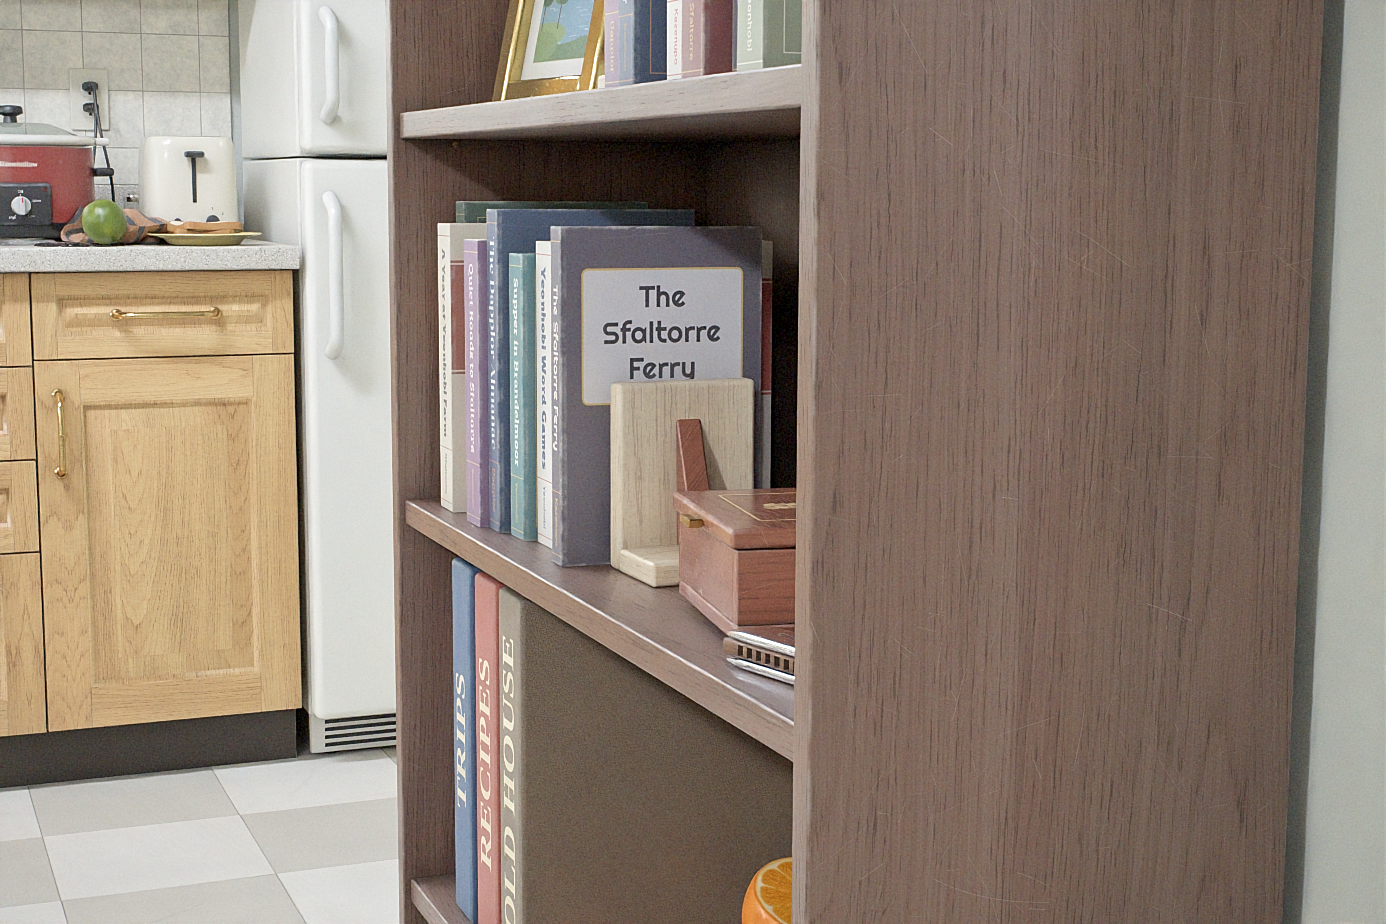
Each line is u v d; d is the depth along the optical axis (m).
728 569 1.116
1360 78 1.003
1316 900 1.064
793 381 1.570
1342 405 1.027
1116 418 0.980
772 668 1.052
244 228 3.932
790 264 1.565
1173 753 1.018
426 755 1.682
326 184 3.399
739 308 1.381
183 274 3.364
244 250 3.364
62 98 3.820
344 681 3.519
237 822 3.243
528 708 1.438
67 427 3.323
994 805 0.981
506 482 1.485
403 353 1.631
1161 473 0.994
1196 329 0.991
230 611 3.465
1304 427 1.025
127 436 3.363
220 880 2.973
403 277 1.623
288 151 3.502
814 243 0.908
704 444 1.356
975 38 0.925
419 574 1.660
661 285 1.359
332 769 3.538
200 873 3.002
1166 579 1.003
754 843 1.522
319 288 3.417
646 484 1.343
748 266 1.380
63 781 3.453
